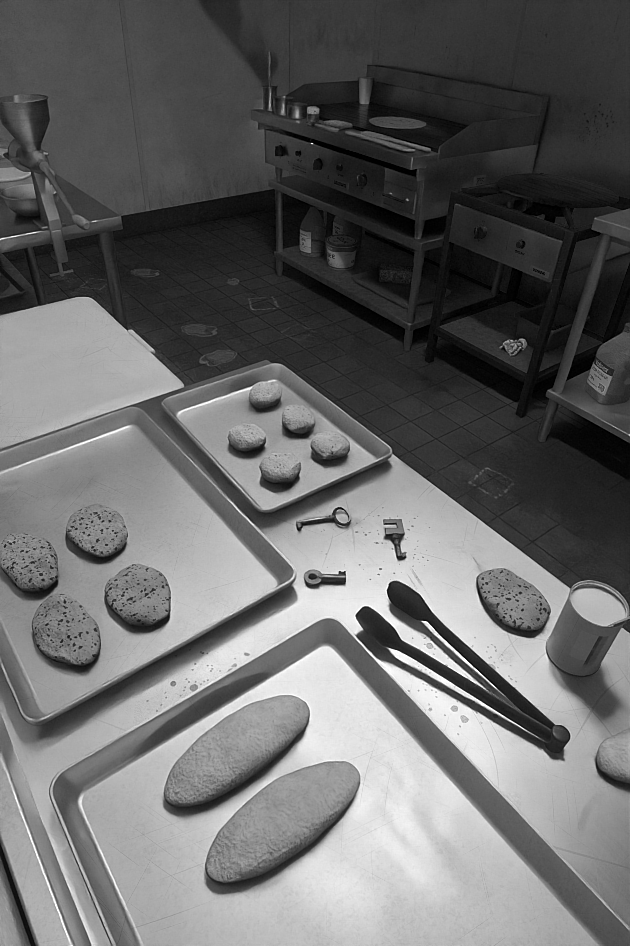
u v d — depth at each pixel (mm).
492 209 2391
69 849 522
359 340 3172
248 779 563
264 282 3719
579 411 2307
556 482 2329
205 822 542
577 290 2978
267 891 502
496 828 544
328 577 757
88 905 490
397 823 546
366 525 843
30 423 1213
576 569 1992
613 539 2100
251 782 571
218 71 4042
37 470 911
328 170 2989
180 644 658
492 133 2626
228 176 4488
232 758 559
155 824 540
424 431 2565
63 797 539
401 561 793
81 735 602
